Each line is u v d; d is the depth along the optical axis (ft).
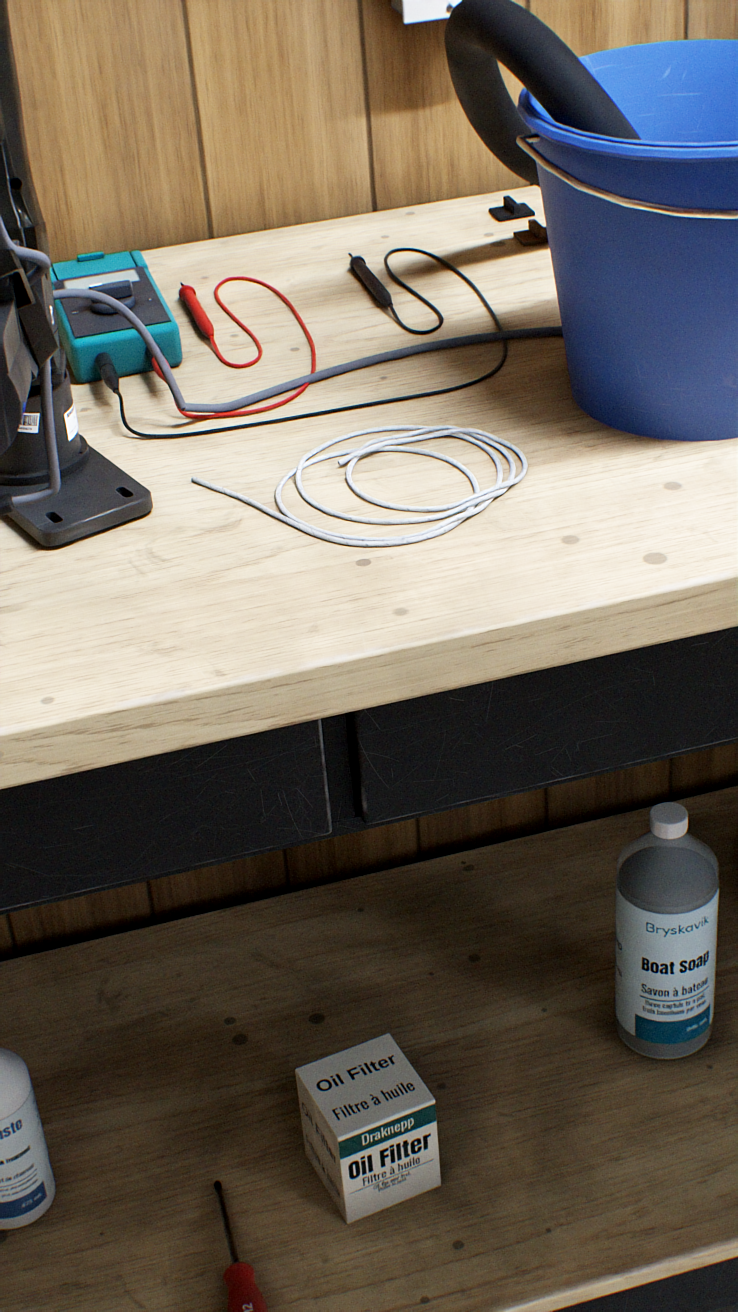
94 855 3.628
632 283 3.736
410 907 6.039
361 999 5.701
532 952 5.824
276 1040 5.580
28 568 3.669
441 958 5.829
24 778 3.274
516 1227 4.942
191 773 3.594
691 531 3.615
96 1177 5.182
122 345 4.337
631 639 3.491
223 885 6.271
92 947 5.980
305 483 3.885
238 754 3.602
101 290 4.409
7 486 3.868
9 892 3.617
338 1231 4.971
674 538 3.597
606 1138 5.177
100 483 3.851
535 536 3.639
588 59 4.028
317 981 5.780
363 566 3.588
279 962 5.863
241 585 3.560
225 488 3.869
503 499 3.771
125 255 4.733
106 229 5.022
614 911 5.956
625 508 3.707
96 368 4.348
